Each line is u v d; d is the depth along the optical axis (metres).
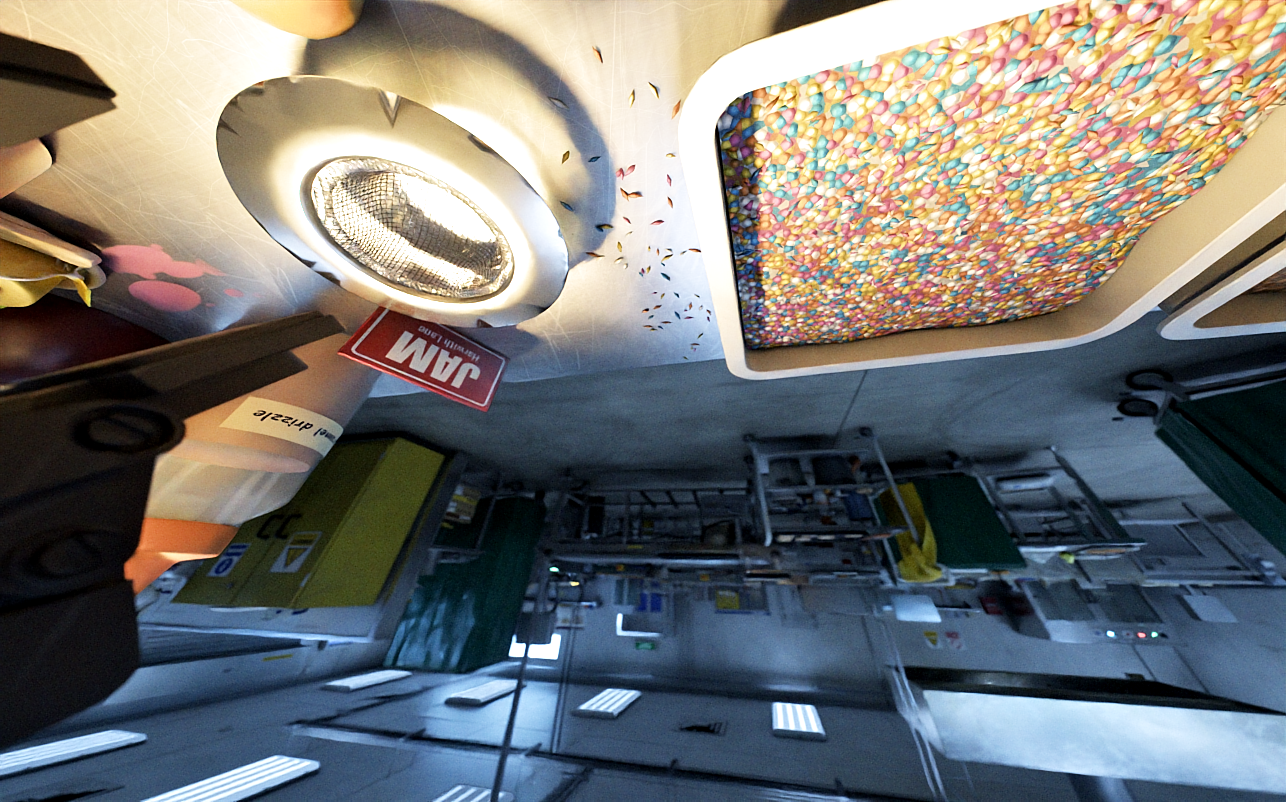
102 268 0.196
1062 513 3.693
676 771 2.914
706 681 5.956
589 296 0.209
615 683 6.252
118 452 0.052
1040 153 0.121
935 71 0.101
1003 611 5.760
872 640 5.879
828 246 0.153
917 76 0.102
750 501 2.696
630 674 6.017
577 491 2.929
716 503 2.839
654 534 5.211
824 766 3.564
